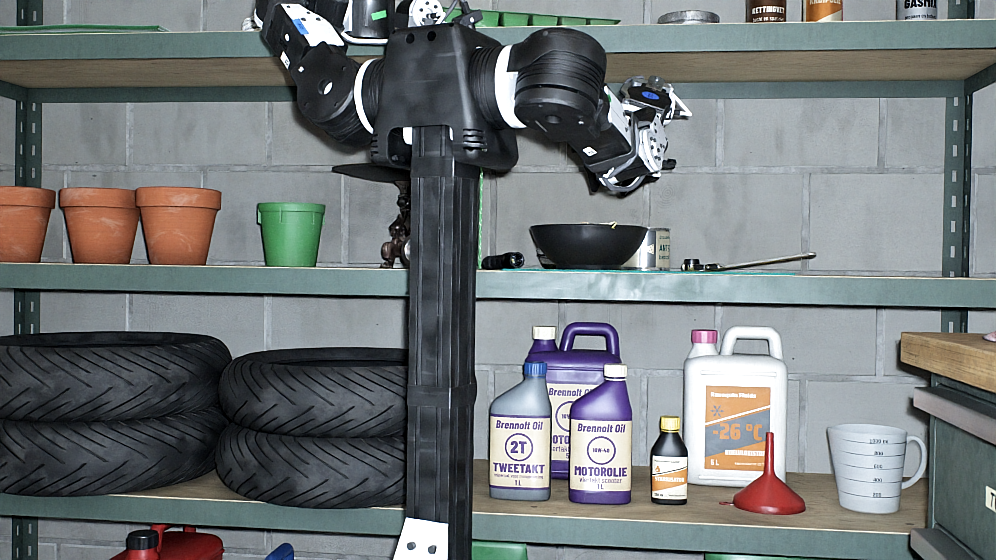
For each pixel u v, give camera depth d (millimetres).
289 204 1803
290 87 2091
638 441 2014
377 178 1865
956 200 1923
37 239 1864
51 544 2187
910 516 1622
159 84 2096
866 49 1662
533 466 1682
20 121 2153
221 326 2127
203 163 2128
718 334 1996
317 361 2003
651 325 2007
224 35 1650
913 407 1943
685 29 1551
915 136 1937
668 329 2003
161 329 2145
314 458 1578
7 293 2191
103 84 2107
